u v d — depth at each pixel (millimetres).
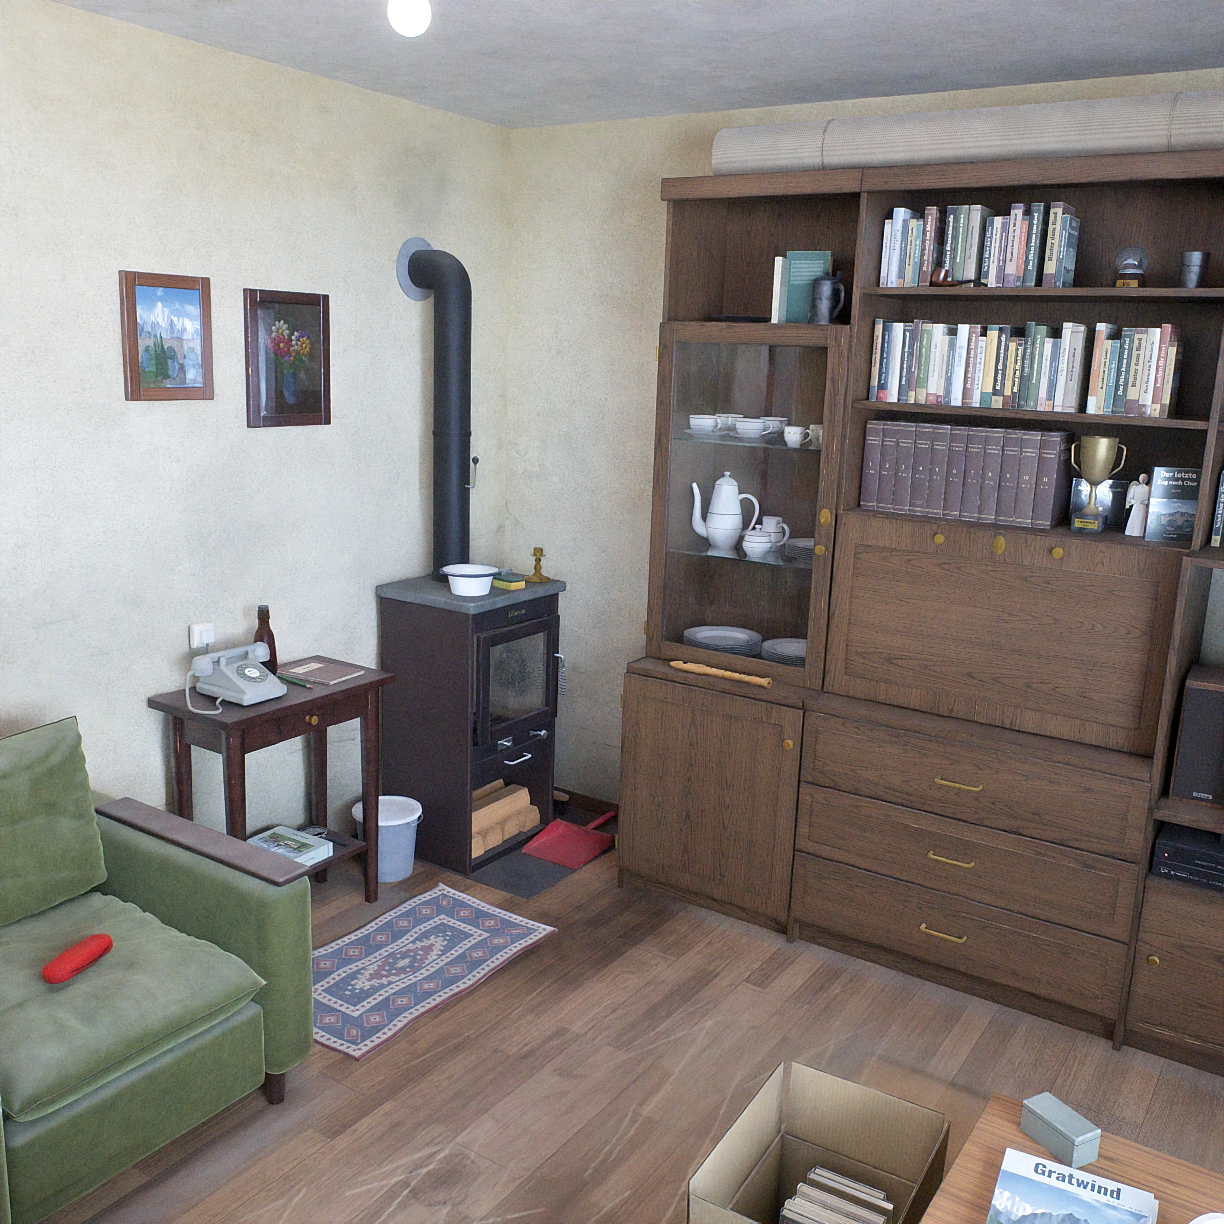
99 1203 2308
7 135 2641
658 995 3127
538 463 4224
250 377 3269
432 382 3916
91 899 2644
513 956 3286
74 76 2749
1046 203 3139
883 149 3085
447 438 3756
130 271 2916
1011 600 3008
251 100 3163
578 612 4234
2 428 2732
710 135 3651
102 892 2773
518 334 4180
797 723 3274
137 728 3160
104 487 2972
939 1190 1764
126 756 3144
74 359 2854
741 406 3732
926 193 3295
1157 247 3011
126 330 2932
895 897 3191
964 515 3164
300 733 3230
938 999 3158
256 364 3278
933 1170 1975
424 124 3708
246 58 3130
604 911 3581
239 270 3212
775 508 3724
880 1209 2064
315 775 3614
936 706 3169
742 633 3785
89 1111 2158
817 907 3330
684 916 3569
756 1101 2097
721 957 3335
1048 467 3024
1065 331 2953
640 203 3825
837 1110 2172
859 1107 2149
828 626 3327
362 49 3016
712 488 3837
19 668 2855
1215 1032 2822
